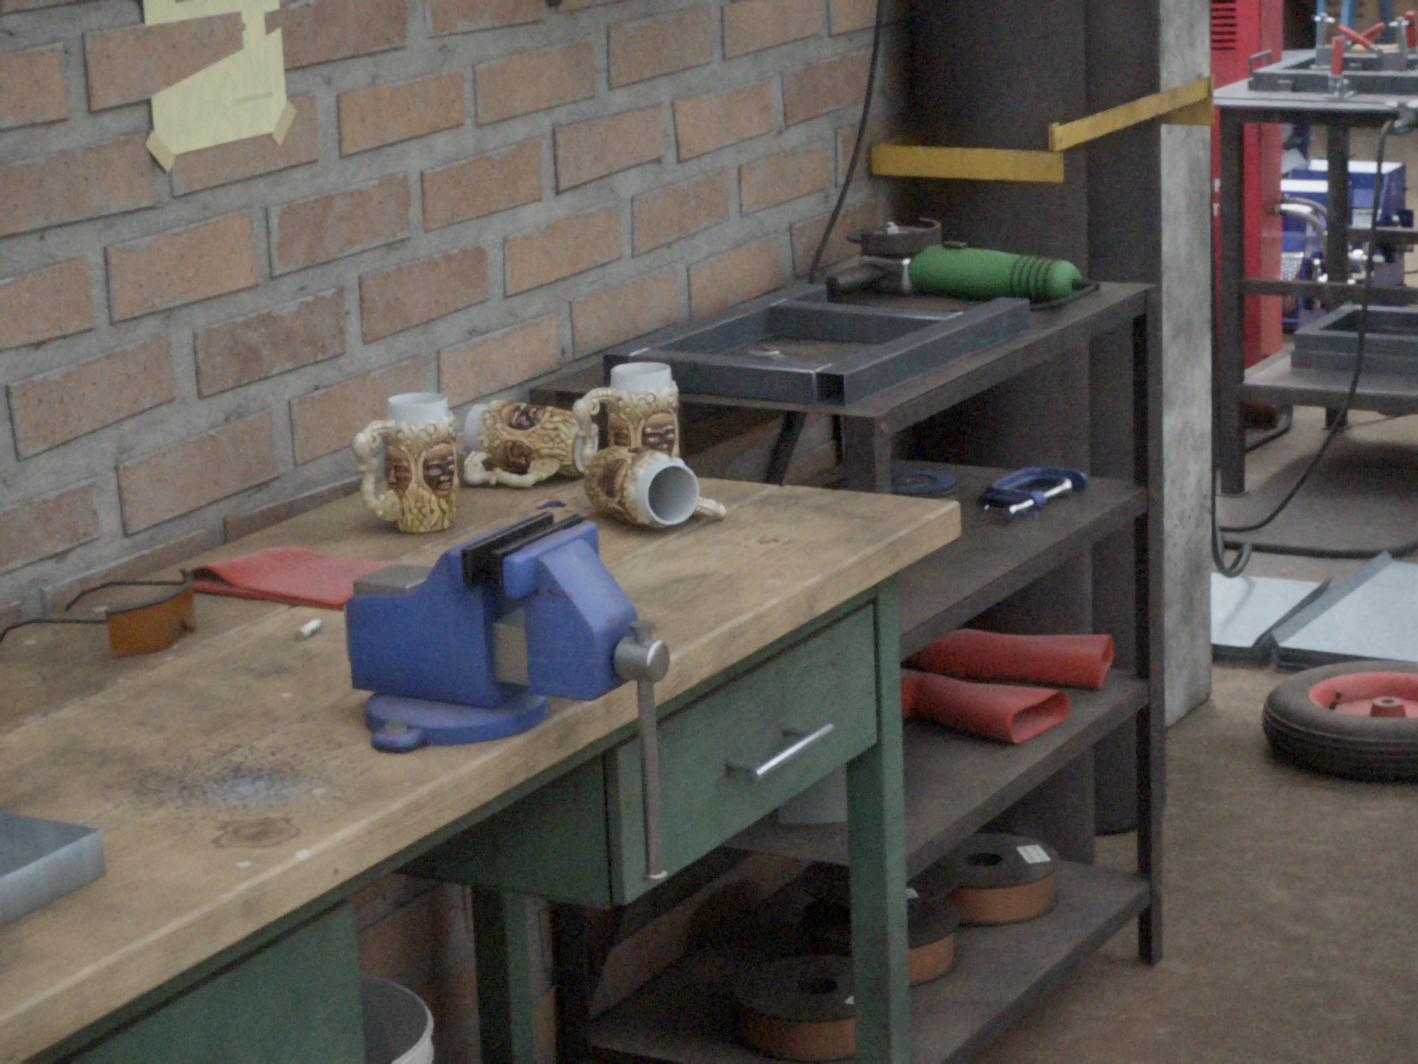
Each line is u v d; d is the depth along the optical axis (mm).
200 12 3231
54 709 2811
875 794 3393
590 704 2770
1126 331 4748
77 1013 2225
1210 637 5524
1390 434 7334
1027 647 4368
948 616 3786
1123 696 4285
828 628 3249
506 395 3778
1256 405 7419
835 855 3761
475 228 3692
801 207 4355
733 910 4361
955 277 4175
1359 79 6619
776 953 4228
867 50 4469
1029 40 4401
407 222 3571
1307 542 6490
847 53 4422
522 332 3787
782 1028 3902
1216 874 4768
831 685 3261
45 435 3091
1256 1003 4311
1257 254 7372
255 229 3339
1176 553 5354
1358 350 6353
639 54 3956
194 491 3292
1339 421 6410
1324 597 5894
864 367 3644
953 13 4410
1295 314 8051
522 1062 3731
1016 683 4357
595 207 3905
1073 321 4028
